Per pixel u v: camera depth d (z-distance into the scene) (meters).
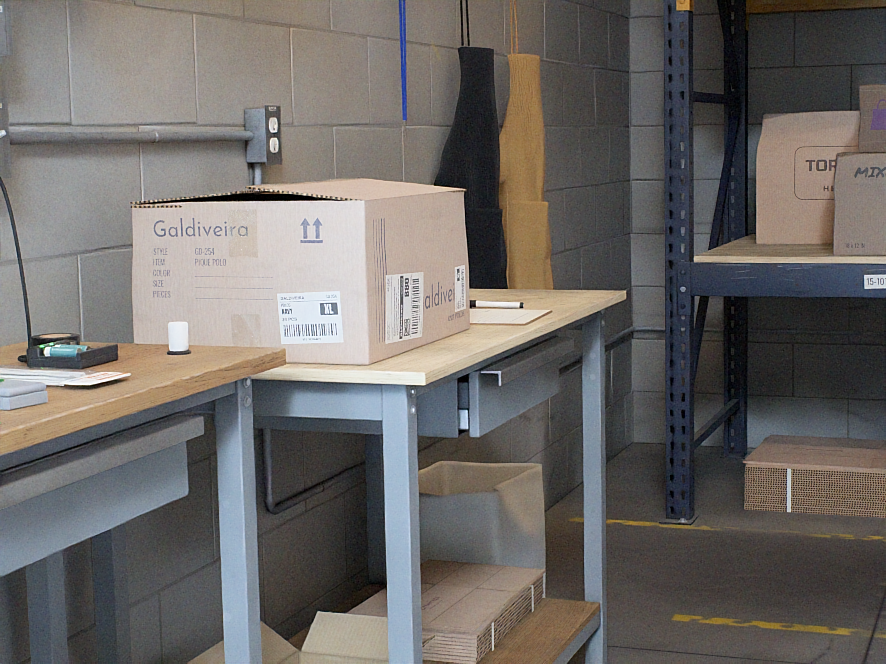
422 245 2.500
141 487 1.953
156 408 1.983
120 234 2.654
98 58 2.578
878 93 4.655
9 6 2.266
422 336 2.511
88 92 2.553
